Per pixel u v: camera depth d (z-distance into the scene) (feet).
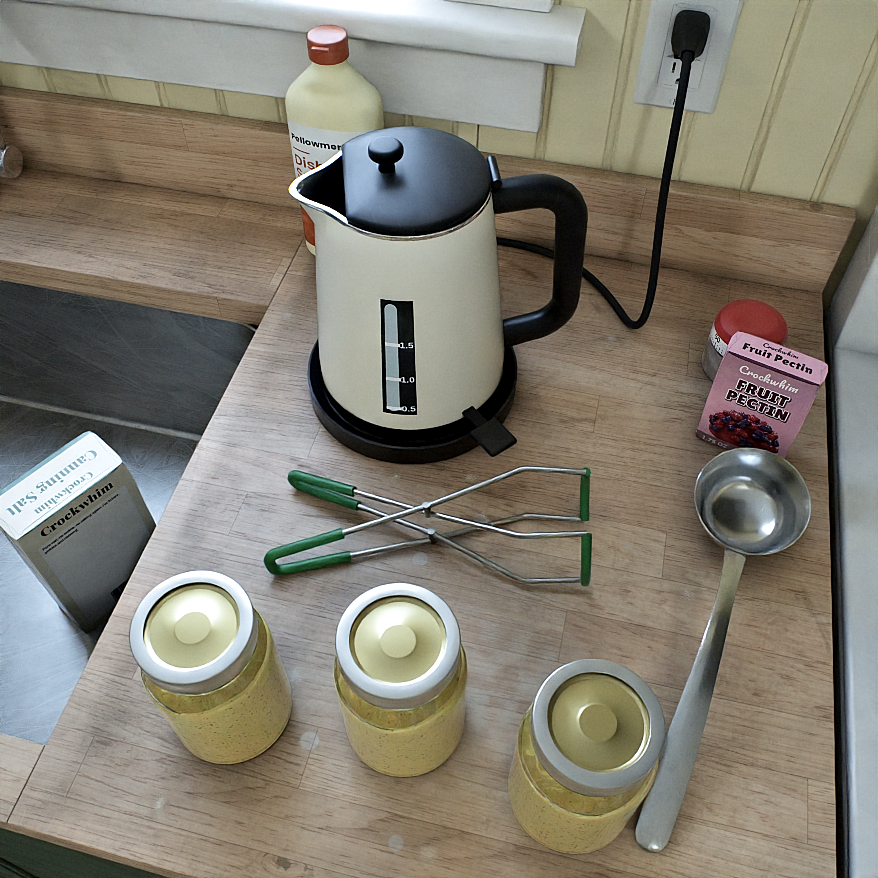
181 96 2.845
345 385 2.264
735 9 2.209
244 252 2.880
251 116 2.843
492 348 2.255
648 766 1.456
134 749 1.897
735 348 2.152
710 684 1.863
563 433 2.426
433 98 2.576
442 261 1.933
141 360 3.098
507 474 2.100
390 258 1.910
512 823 1.807
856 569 2.190
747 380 2.172
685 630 2.070
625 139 2.589
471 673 2.005
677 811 1.782
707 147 2.545
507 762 1.883
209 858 1.763
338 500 2.251
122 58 2.720
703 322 2.688
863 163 2.464
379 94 2.444
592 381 2.541
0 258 2.865
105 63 2.749
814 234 2.602
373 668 1.574
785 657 2.028
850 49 2.229
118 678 1.995
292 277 2.806
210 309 2.811
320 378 2.475
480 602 2.114
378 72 2.552
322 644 2.047
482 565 2.175
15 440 3.355
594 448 2.395
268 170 2.910
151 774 1.864
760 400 2.197
